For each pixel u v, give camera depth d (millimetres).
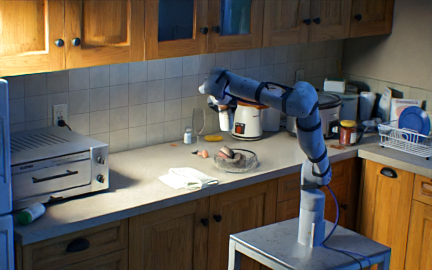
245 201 3599
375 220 4058
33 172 2977
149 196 3214
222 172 3552
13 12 2911
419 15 4362
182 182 3352
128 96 3758
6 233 2696
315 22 4013
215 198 3454
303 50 4522
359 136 4141
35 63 3020
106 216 3018
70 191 3114
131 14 3266
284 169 3659
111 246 3121
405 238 3931
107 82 3658
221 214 3515
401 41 4473
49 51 3048
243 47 3744
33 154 3026
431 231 3815
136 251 3215
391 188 3946
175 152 3823
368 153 3963
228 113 3171
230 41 3678
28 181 2971
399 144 4115
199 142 4008
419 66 4414
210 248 3506
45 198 3041
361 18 4242
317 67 4639
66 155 3070
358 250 3044
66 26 3073
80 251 3026
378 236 4053
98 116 3668
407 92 4489
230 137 4121
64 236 2957
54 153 3049
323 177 2971
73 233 2982
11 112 3360
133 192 3253
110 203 3120
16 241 2822
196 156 3773
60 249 2960
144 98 3825
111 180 3388
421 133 3991
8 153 2678
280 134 4216
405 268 3961
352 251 3033
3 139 2605
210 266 3533
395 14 4473
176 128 4008
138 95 3797
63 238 2956
